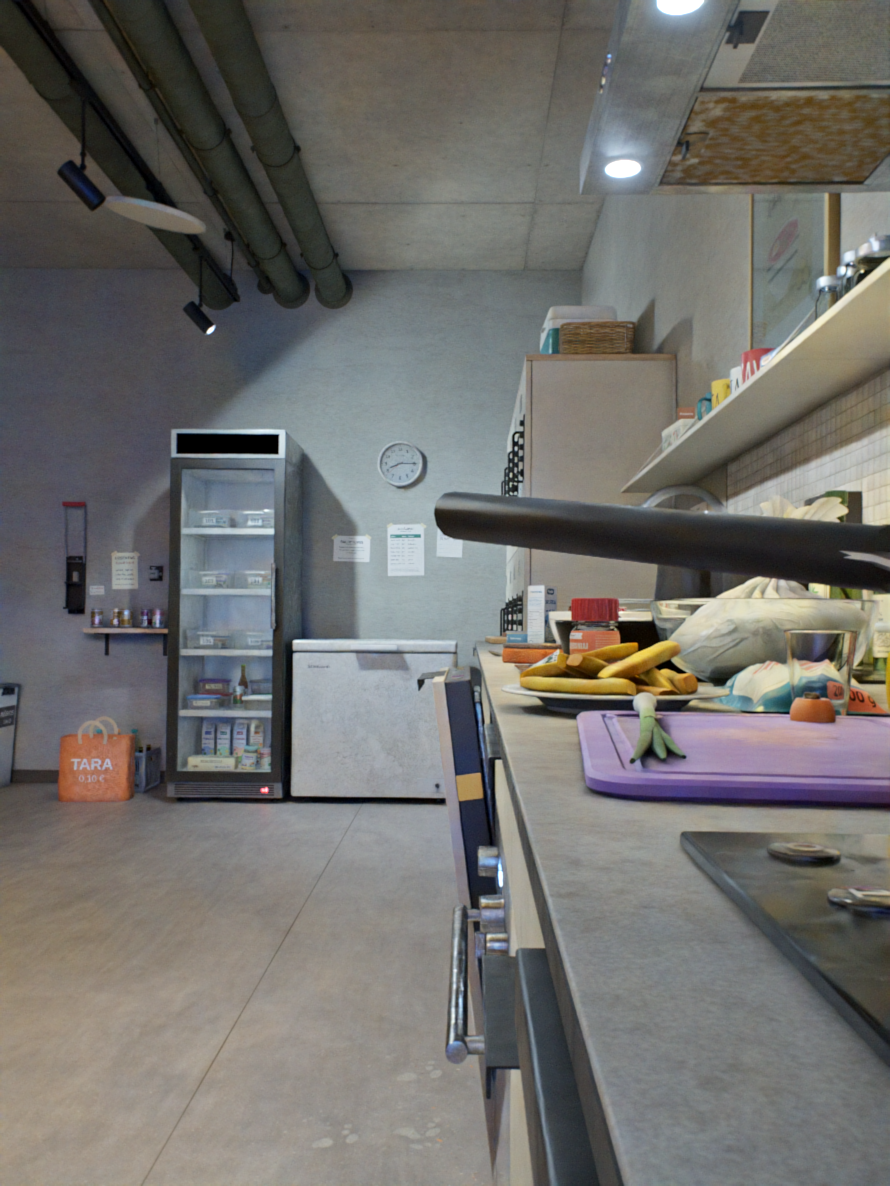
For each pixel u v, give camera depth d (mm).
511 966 791
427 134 4463
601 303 5228
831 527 287
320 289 5987
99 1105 2108
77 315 6223
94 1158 1906
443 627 6122
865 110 1339
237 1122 2038
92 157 4294
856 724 597
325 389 6176
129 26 3346
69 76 3399
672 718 621
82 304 6224
